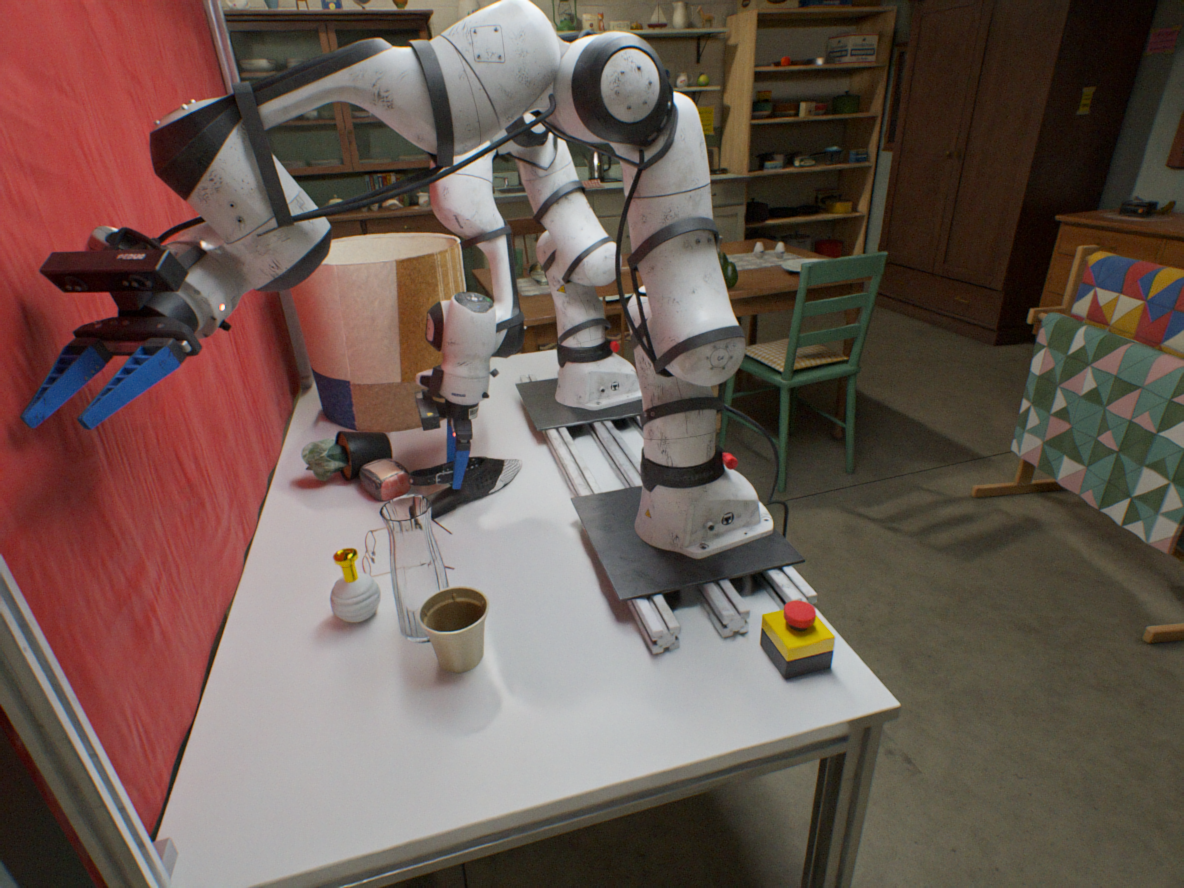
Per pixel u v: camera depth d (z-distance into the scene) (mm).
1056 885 1315
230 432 1193
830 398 3468
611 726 811
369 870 710
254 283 734
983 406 3295
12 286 620
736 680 866
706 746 780
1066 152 3631
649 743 787
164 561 851
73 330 722
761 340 4360
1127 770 1526
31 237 671
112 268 605
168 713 797
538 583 1062
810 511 2527
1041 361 2212
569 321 1499
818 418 3258
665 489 1020
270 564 1142
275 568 1131
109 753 662
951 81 3993
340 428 1636
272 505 1319
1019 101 3612
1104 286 2080
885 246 4720
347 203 701
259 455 1376
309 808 733
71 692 554
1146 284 1945
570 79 724
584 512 1157
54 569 616
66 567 637
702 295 857
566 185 1345
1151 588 2065
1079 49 3398
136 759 706
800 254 3073
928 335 4293
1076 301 2191
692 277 858
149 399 883
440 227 4590
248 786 762
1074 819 1430
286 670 919
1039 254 3866
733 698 841
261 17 3923
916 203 4399
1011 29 3590
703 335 838
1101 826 1415
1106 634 1901
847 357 2626
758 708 825
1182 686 1729
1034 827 1417
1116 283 2042
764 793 1509
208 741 820
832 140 5663
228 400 1223
